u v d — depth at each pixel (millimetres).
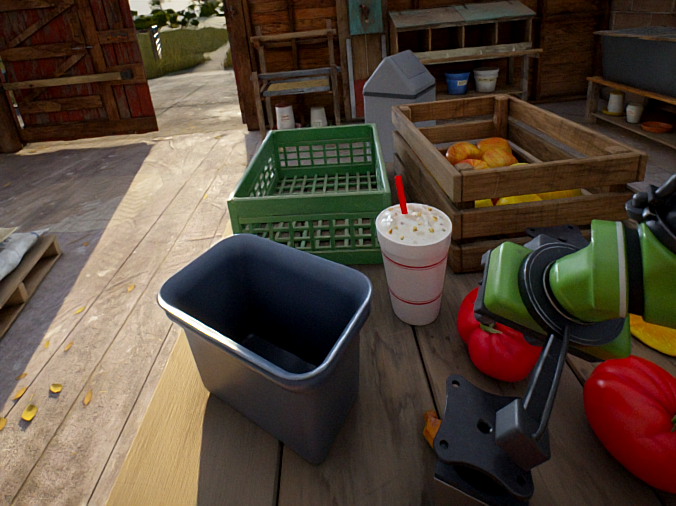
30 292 1763
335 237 595
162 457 365
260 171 770
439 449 259
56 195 2821
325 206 578
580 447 340
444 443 266
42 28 3742
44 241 1982
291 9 3546
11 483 1031
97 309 1637
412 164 734
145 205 2528
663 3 2998
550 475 323
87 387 1286
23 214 2573
